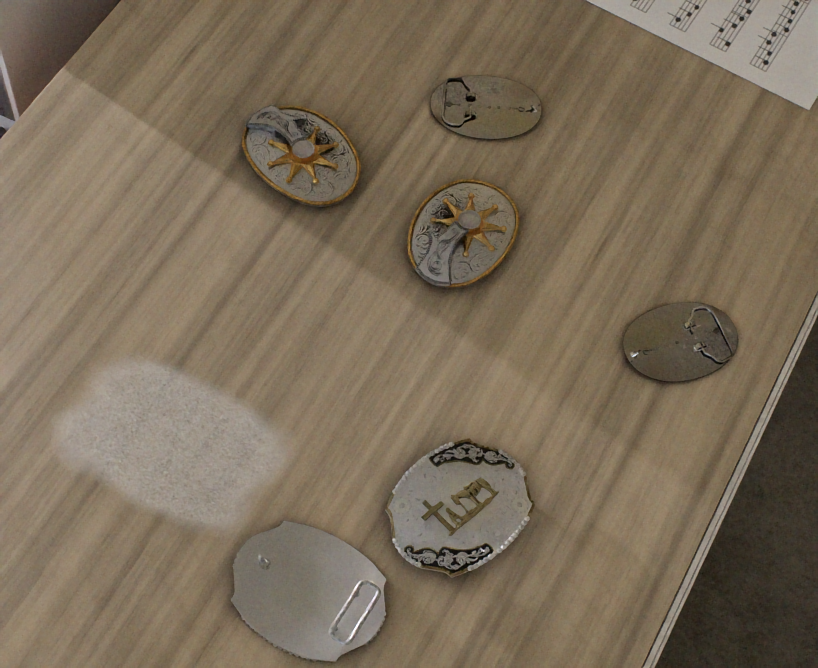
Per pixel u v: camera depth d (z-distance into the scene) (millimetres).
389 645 939
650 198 1123
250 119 1116
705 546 990
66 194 1085
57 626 929
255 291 1057
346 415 1015
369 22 1186
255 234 1081
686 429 1029
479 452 996
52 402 1003
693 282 1089
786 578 1946
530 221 1104
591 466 1010
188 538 964
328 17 1185
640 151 1144
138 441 994
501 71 1172
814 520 1989
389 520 980
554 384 1039
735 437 1029
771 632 1908
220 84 1145
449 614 952
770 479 2014
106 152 1106
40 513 964
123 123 1120
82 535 959
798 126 1167
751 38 1207
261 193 1099
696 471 1014
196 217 1084
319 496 985
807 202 1132
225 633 935
